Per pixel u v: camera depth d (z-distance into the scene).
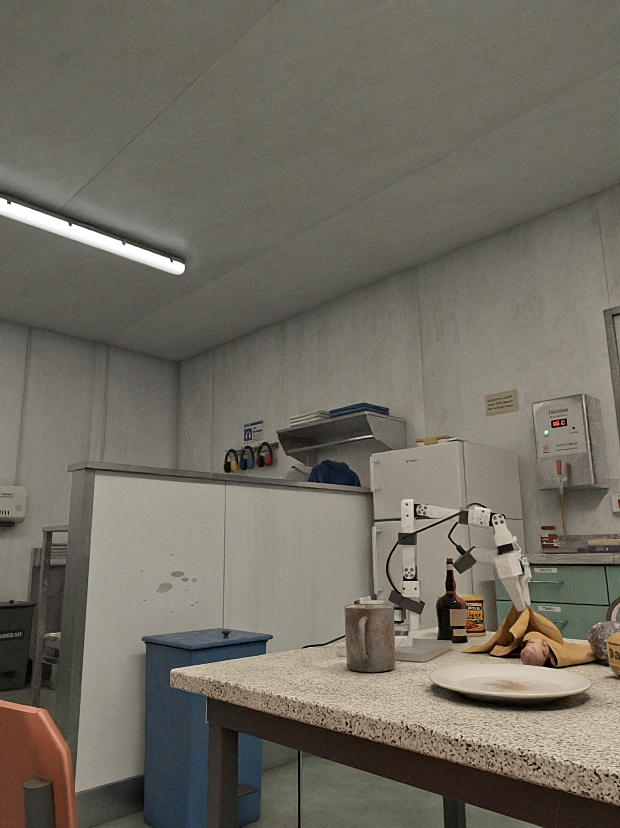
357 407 3.941
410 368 4.099
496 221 3.636
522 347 3.539
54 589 4.958
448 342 3.911
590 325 3.274
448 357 3.894
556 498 3.271
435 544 3.030
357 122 2.783
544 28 2.293
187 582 2.576
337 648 1.184
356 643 0.952
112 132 2.830
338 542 3.239
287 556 2.980
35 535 4.976
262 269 4.216
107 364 5.647
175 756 2.092
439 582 2.983
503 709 0.716
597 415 3.113
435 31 2.301
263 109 2.695
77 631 2.224
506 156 3.037
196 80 2.526
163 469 2.547
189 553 2.606
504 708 0.721
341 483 4.044
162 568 2.507
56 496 5.145
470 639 1.282
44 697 4.117
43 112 2.697
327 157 3.028
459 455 3.019
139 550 2.450
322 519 3.186
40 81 2.520
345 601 3.203
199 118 2.746
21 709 0.420
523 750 0.573
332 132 2.848
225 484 2.795
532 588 2.699
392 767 0.721
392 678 0.898
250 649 2.264
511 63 2.456
